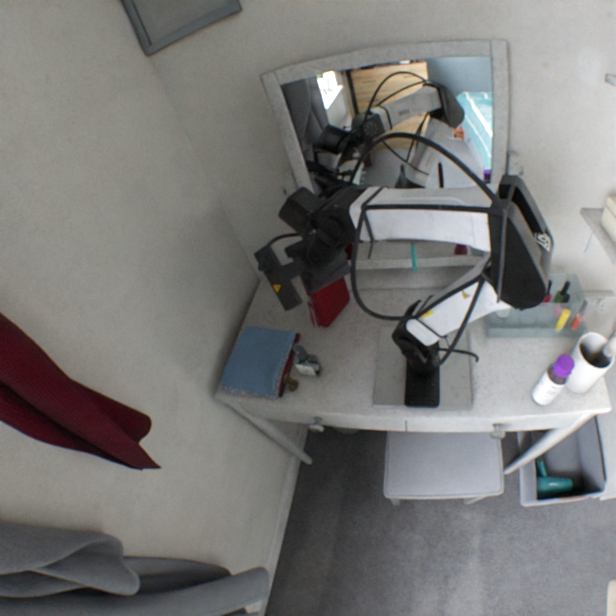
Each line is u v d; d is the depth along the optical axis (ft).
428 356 1.780
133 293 1.719
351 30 1.377
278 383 2.189
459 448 2.436
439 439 2.542
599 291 2.322
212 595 1.364
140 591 1.177
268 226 2.719
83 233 1.360
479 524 2.888
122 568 1.034
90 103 1.261
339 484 3.783
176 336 2.085
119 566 1.049
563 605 1.745
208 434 2.348
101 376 1.458
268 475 3.292
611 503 2.298
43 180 1.087
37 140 1.008
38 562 0.595
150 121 1.739
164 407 1.915
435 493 2.256
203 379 2.352
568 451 3.018
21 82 0.827
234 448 2.691
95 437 1.148
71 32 0.983
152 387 1.829
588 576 1.842
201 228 2.368
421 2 1.151
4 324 0.767
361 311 2.511
